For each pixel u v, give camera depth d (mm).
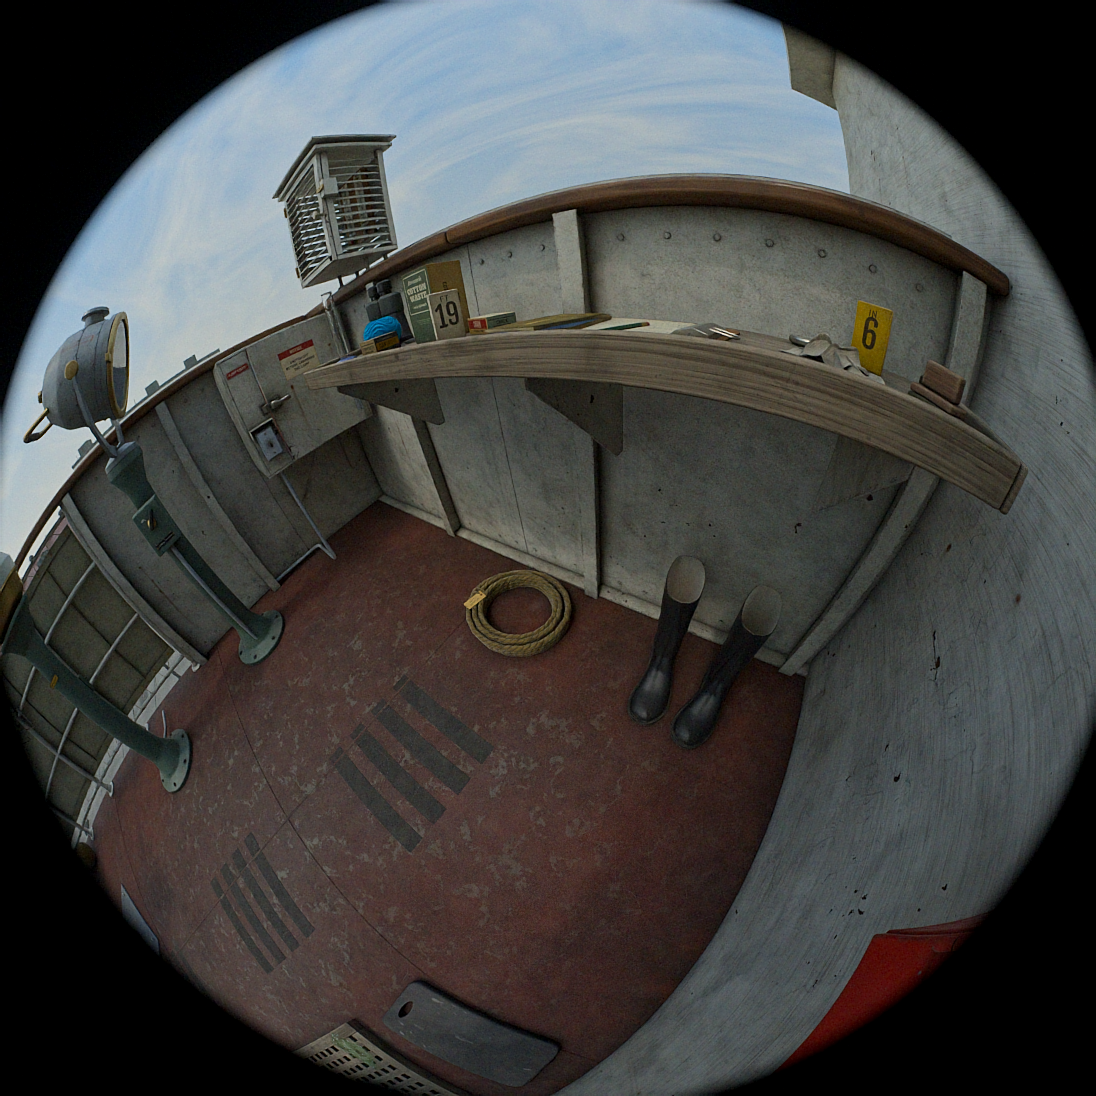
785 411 212
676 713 803
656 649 836
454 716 859
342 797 660
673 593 814
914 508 369
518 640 961
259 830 517
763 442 558
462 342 343
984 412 193
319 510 1485
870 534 507
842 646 634
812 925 166
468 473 1189
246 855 433
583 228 452
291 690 917
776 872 361
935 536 344
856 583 528
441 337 446
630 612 1069
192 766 604
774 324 408
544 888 505
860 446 313
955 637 234
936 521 347
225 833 461
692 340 221
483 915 450
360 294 853
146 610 686
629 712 803
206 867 321
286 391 879
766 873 388
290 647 1059
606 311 562
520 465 1006
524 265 566
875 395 156
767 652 876
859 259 240
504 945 388
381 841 579
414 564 1348
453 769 742
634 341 247
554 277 559
